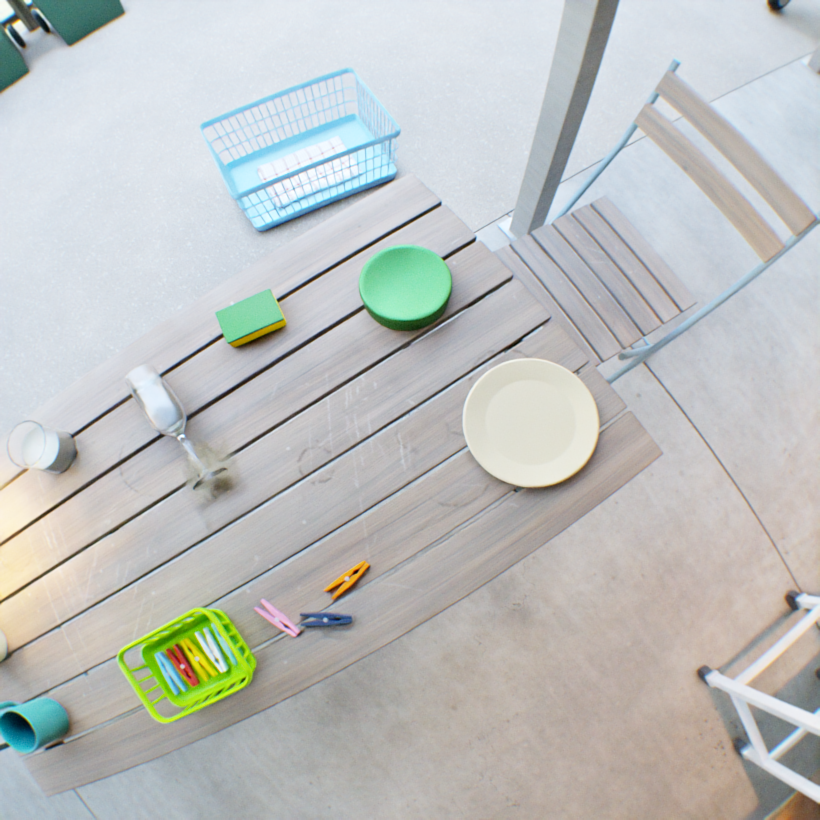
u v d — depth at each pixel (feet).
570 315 3.426
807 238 4.803
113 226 6.016
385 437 2.509
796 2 5.978
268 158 5.939
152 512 2.564
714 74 5.581
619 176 5.309
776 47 5.646
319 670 2.266
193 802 4.194
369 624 2.295
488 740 4.064
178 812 4.172
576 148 5.474
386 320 2.531
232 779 4.233
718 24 5.868
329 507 2.459
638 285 3.413
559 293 3.476
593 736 3.919
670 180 5.219
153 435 2.668
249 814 4.107
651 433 4.579
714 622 4.016
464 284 2.654
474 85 5.896
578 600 4.298
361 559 2.378
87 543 2.567
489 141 5.632
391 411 2.537
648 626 4.127
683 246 4.998
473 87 5.888
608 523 4.435
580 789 3.775
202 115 6.322
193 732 2.247
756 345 4.616
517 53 5.985
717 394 4.565
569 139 3.651
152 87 6.654
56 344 5.693
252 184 5.864
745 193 5.056
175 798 4.221
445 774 4.022
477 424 2.427
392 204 2.832
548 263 3.542
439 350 2.582
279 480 2.523
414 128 5.807
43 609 2.503
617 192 5.260
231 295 2.814
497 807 3.848
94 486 2.641
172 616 2.415
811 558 3.968
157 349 2.792
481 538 2.330
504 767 3.964
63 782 2.223
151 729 2.271
